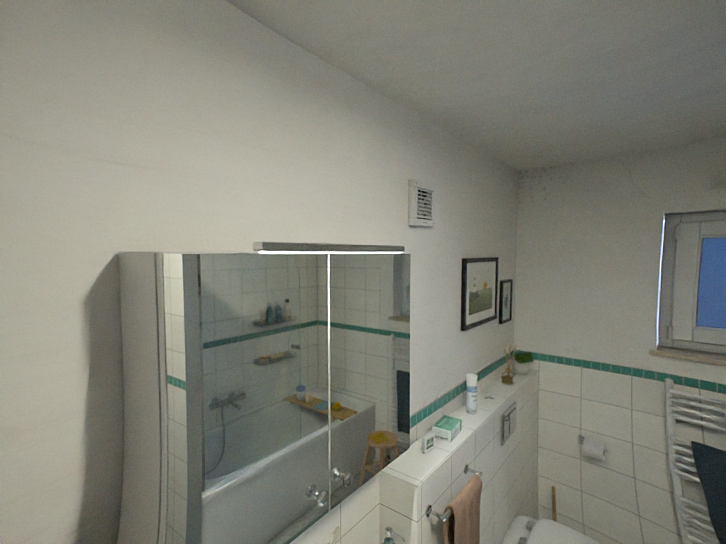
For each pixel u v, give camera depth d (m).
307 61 1.102
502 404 2.082
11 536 0.681
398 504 1.416
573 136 1.926
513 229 2.661
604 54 1.168
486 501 1.929
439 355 1.847
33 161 0.655
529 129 1.804
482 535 1.892
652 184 2.274
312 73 1.119
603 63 1.218
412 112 1.559
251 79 0.959
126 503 0.753
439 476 1.501
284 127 1.046
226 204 0.917
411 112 1.553
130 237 0.758
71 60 0.693
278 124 1.029
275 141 1.024
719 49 1.263
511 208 2.606
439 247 1.802
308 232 1.130
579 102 1.500
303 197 1.109
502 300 2.476
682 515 2.255
